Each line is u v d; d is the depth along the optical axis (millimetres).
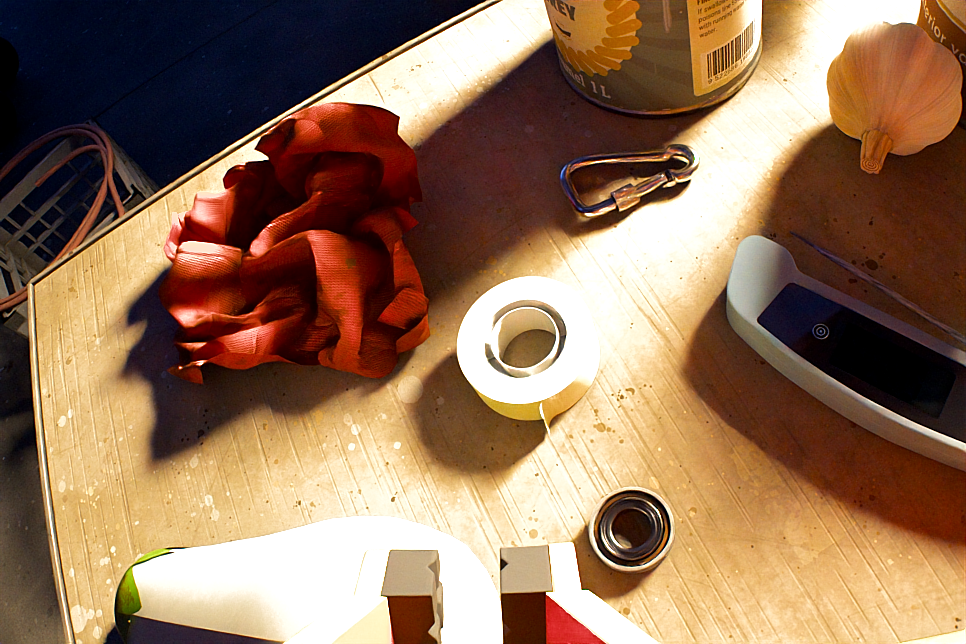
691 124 338
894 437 240
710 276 299
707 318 291
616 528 263
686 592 245
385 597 126
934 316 263
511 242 335
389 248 315
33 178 1341
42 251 1648
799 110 325
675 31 295
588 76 341
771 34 352
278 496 308
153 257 401
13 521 1288
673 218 317
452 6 1613
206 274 343
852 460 248
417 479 294
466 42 410
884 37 261
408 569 134
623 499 260
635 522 262
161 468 332
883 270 278
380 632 125
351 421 315
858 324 252
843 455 250
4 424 1417
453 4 1616
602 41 312
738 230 305
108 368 372
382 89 410
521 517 275
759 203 309
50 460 355
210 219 363
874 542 233
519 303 300
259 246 328
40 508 1283
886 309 270
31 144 1365
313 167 352
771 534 245
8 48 2059
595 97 352
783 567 239
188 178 424
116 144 1405
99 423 356
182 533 312
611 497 263
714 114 337
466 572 220
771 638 229
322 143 327
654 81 323
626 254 315
